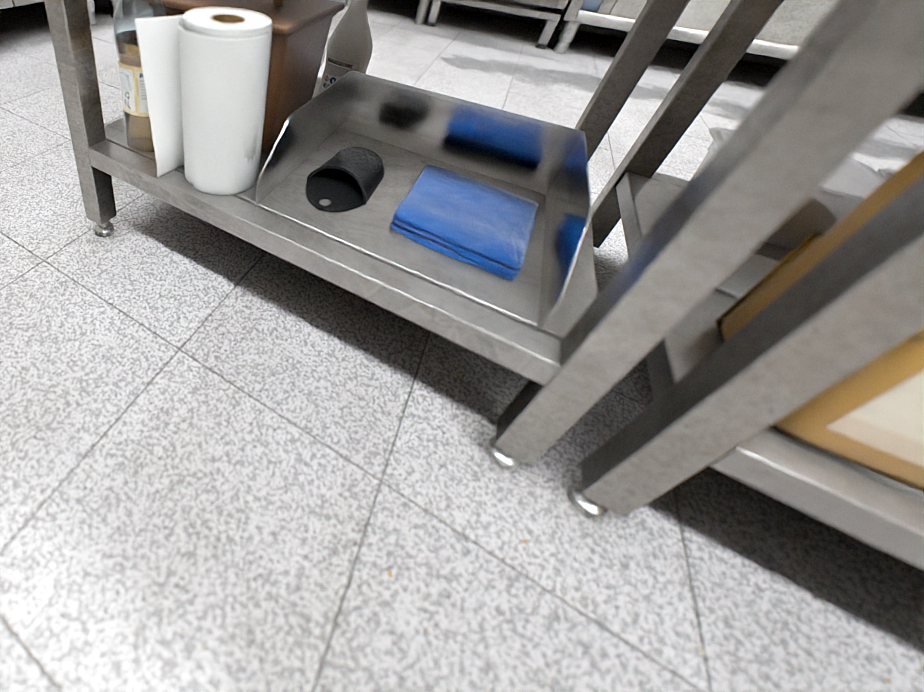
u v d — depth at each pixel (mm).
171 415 542
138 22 521
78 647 375
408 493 490
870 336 281
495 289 487
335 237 542
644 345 360
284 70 611
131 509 459
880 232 273
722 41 605
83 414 535
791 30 1620
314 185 627
